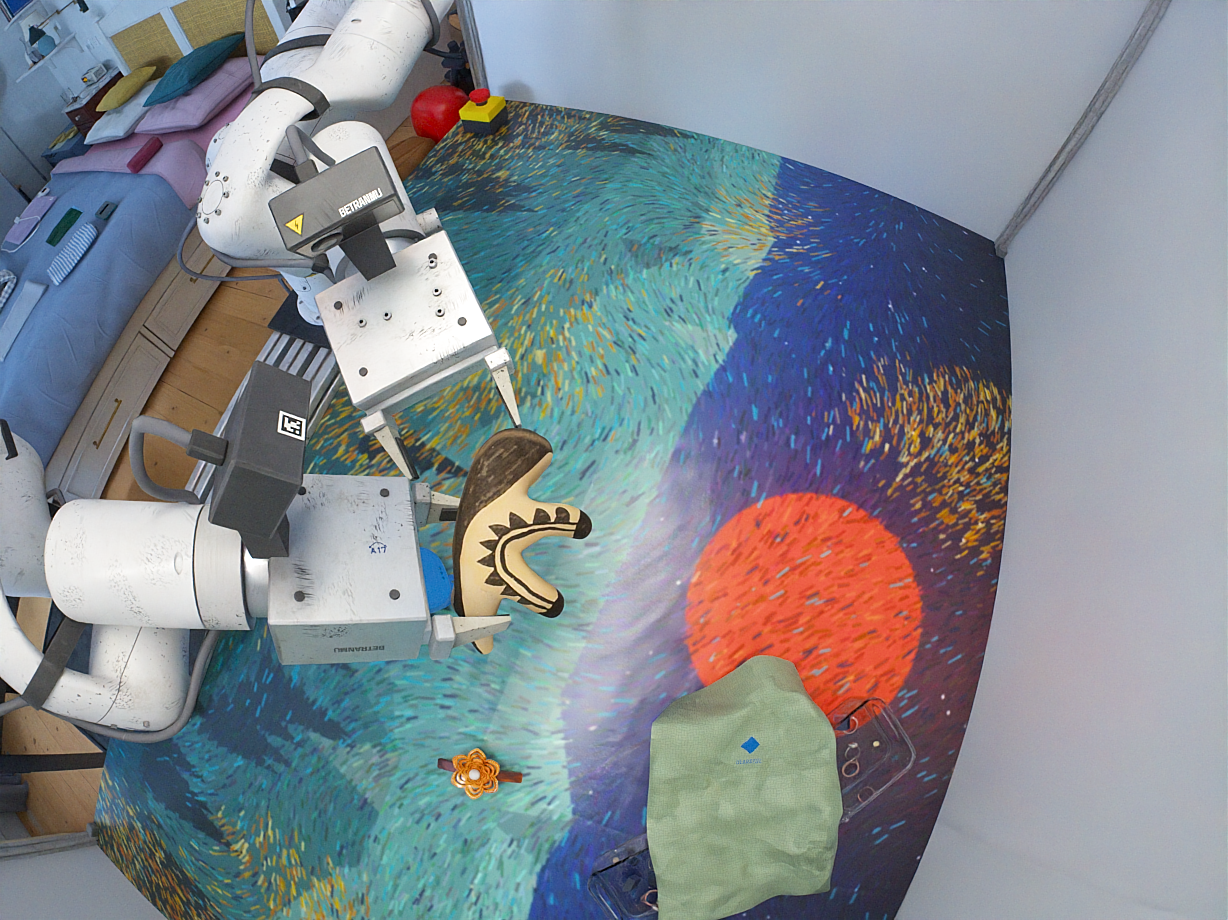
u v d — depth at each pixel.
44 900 0.230
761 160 0.845
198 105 1.321
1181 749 0.195
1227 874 0.093
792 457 0.636
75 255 1.094
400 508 0.307
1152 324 0.360
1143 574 0.313
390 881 0.453
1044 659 0.417
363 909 0.435
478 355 0.340
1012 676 0.460
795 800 0.415
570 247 0.766
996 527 0.593
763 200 0.803
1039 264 0.634
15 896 0.191
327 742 0.516
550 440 0.651
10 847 0.246
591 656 0.557
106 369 1.268
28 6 0.904
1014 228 0.720
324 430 0.664
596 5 0.681
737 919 0.435
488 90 0.832
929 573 0.576
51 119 1.805
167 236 1.305
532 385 0.680
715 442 0.646
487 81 0.901
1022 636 0.472
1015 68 0.485
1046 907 0.234
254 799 0.480
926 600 0.564
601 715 0.533
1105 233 0.457
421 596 0.273
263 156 0.281
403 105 1.973
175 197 1.287
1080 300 0.511
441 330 0.320
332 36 0.310
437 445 0.652
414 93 2.004
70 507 0.189
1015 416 0.640
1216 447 0.251
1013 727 0.418
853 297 0.727
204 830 0.455
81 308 1.090
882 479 0.623
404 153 1.362
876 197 0.814
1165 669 0.247
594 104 0.890
